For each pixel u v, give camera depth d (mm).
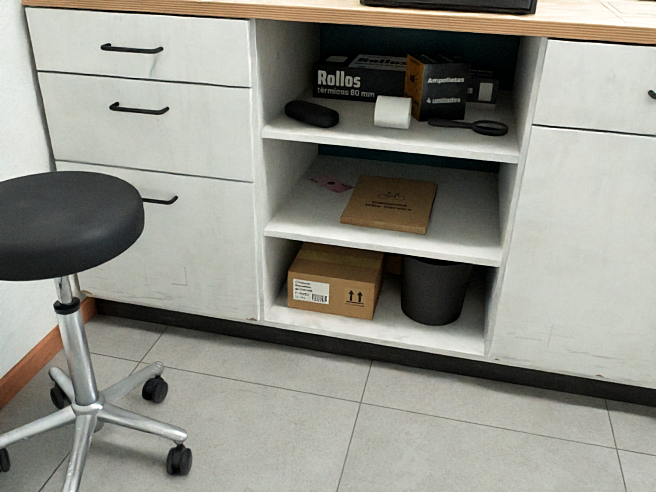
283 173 1659
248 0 1300
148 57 1370
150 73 1387
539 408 1544
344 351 1702
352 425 1479
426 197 1698
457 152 1342
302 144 1817
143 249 1625
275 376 1628
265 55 1389
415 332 1633
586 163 1253
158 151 1476
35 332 1605
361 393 1578
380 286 1776
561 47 1164
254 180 1474
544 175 1285
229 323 1753
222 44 1317
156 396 1498
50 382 1587
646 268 1326
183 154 1464
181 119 1422
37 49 1425
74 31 1382
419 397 1570
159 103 1416
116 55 1386
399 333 1627
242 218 1508
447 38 1773
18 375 1543
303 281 1666
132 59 1381
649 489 1330
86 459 1369
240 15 1278
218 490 1305
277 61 1480
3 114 1392
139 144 1479
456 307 1645
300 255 1739
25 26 1423
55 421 1302
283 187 1677
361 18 1225
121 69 1399
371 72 1615
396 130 1446
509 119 1545
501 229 1524
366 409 1528
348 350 1697
